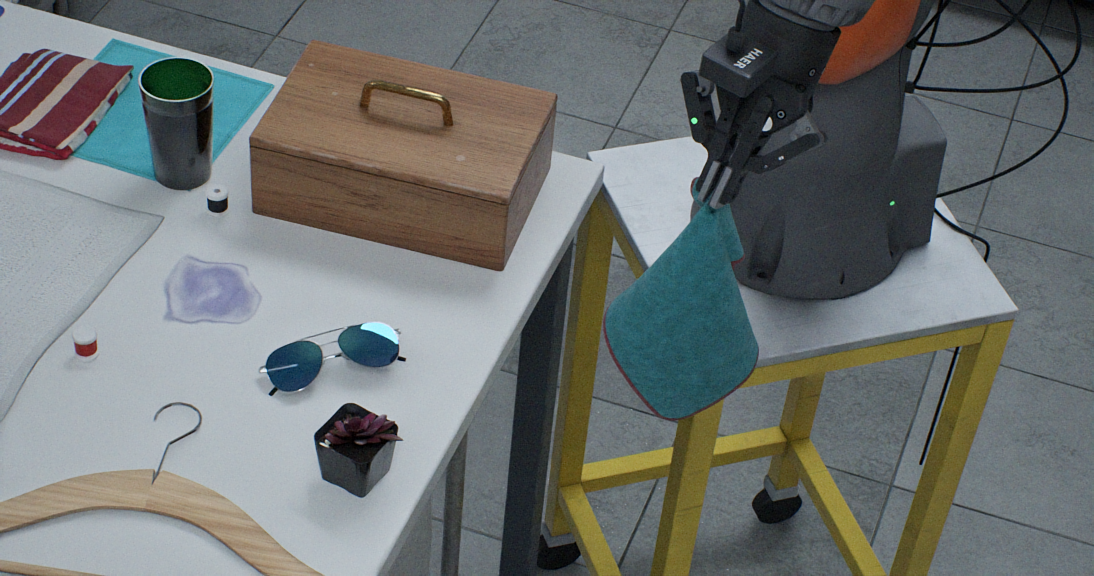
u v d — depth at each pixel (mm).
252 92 2292
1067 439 3243
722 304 1716
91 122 2218
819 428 3224
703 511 3084
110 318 2023
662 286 1704
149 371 1976
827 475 2881
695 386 1774
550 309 2343
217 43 3825
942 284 2308
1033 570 3045
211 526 1831
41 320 2008
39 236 2095
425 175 2049
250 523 1835
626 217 2352
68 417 1926
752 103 1620
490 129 2108
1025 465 3197
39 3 3618
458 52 3856
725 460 2913
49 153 2183
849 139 2173
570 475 2821
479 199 2048
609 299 3402
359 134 2088
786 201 2218
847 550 2794
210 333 2018
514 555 2680
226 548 1827
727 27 3972
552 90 3793
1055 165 3738
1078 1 4121
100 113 2232
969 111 3835
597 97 3787
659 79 3839
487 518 3046
